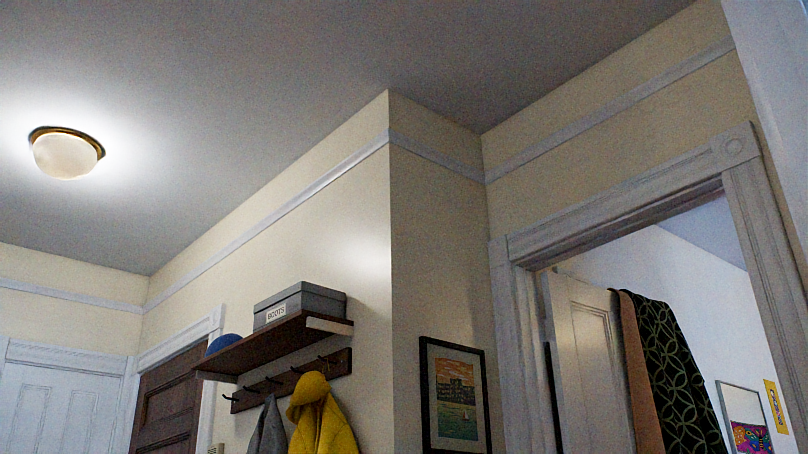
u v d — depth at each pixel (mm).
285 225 2975
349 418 2207
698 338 3601
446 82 2596
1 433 3432
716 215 3679
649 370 2725
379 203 2433
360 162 2621
